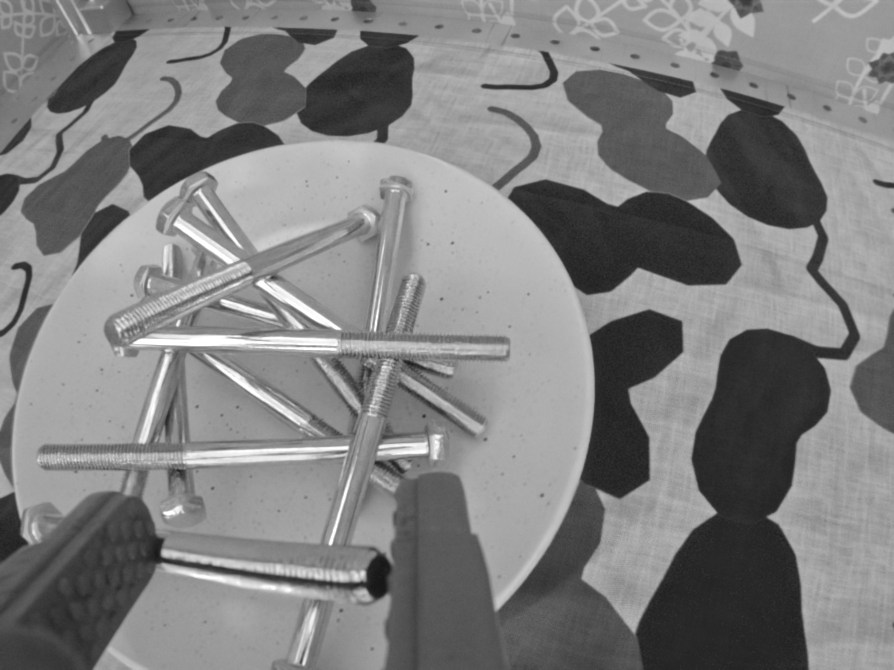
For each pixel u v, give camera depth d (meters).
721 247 0.243
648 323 0.227
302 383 0.215
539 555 0.156
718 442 0.201
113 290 0.228
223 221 0.194
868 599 0.165
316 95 0.315
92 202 0.293
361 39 0.341
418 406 0.207
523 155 0.277
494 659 0.053
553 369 0.191
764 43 0.282
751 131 0.278
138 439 0.169
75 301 0.220
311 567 0.079
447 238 0.229
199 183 0.195
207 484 0.199
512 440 0.187
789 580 0.174
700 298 0.231
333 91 0.316
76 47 0.396
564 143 0.280
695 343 0.221
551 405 0.185
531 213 0.259
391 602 0.064
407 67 0.321
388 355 0.169
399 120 0.297
